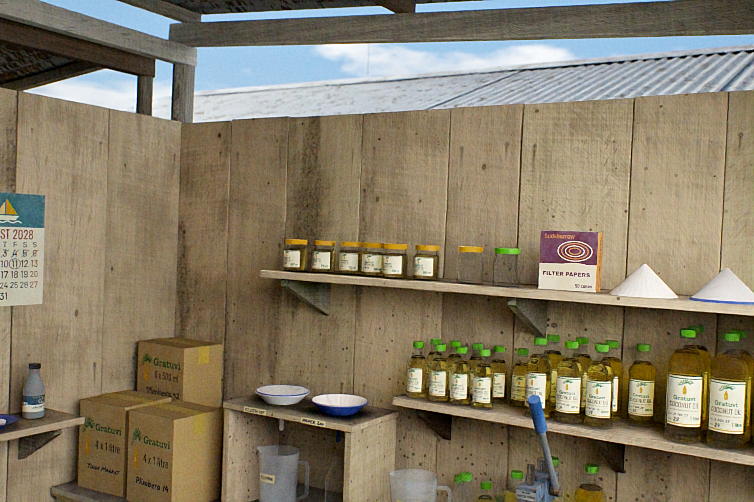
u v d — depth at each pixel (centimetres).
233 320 299.9
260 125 292.8
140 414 255.2
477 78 580.7
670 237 216.9
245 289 296.8
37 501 266.9
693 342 213.8
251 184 295.1
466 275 249.0
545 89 478.3
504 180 242.3
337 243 274.8
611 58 563.1
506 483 242.7
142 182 298.2
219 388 295.1
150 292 303.9
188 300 312.2
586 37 237.5
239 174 298.2
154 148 302.4
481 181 246.3
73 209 273.3
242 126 297.3
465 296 249.2
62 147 268.5
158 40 309.1
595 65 557.1
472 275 248.0
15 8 258.3
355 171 270.9
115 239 288.9
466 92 513.7
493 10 250.0
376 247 242.7
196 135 309.9
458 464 250.6
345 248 273.1
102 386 287.1
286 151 286.4
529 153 238.0
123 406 262.6
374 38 273.2
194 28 317.7
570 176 231.5
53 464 271.4
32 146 259.1
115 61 311.6
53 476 271.6
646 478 220.4
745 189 207.0
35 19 264.4
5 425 236.7
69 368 274.9
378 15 272.4
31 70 358.0
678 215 215.8
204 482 258.3
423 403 232.0
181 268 314.1
